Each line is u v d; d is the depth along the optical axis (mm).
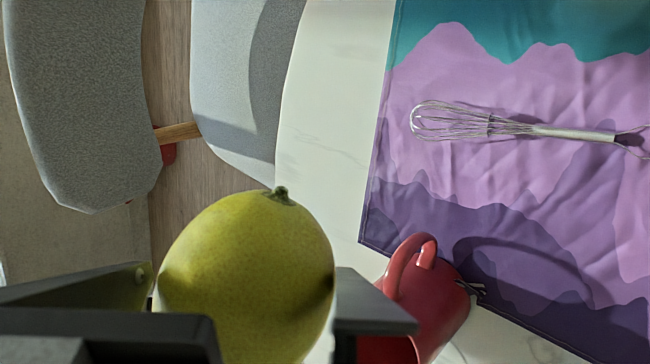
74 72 841
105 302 168
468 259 437
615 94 329
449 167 421
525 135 373
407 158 443
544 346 419
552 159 366
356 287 153
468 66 384
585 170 355
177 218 2150
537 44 349
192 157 1942
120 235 2225
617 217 351
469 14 371
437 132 408
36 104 816
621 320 372
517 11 350
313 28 464
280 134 534
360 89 453
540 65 352
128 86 915
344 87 463
